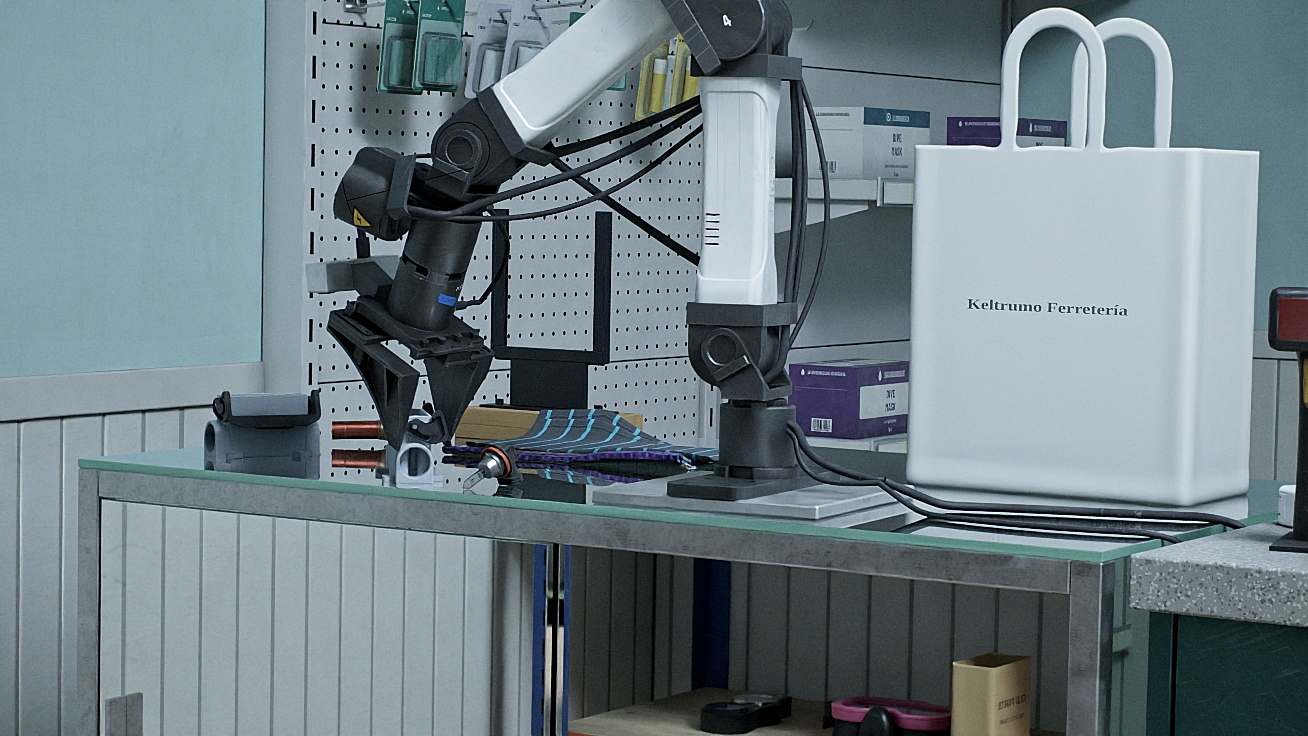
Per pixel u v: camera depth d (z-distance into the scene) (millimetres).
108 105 3118
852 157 4013
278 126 3319
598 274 2855
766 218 2356
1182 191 2388
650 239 3942
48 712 3088
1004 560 2130
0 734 3029
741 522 2250
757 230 2346
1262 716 2070
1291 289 2087
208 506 2542
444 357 2461
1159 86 2548
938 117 4644
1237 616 2035
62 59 3056
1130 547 2130
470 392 2505
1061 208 2448
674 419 4017
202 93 3244
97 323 3120
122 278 3150
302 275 3310
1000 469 2489
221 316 3289
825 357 4370
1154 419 2411
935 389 2520
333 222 3366
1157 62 2548
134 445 3179
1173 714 2114
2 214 2994
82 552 2625
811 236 4316
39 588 3067
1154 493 2413
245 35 3300
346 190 2445
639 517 2300
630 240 3901
